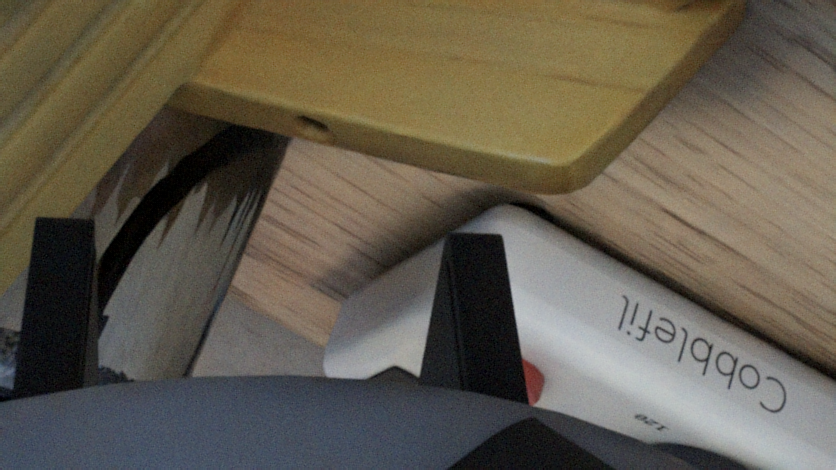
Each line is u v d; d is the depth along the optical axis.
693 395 0.286
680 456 0.295
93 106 0.201
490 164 0.209
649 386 0.284
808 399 0.296
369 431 0.089
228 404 0.090
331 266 0.341
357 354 0.316
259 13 0.219
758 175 0.256
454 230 0.295
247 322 0.397
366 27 0.217
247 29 0.218
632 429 0.298
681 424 0.289
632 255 0.293
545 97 0.209
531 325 0.277
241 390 0.092
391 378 0.314
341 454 0.088
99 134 0.204
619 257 0.295
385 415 0.091
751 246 0.276
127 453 0.087
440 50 0.214
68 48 0.191
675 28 0.212
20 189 0.196
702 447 0.295
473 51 0.213
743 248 0.277
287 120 0.216
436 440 0.090
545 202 0.286
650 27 0.213
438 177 0.291
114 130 0.206
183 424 0.089
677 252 0.286
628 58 0.211
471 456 0.088
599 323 0.281
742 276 0.286
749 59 0.230
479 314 0.117
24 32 0.183
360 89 0.212
